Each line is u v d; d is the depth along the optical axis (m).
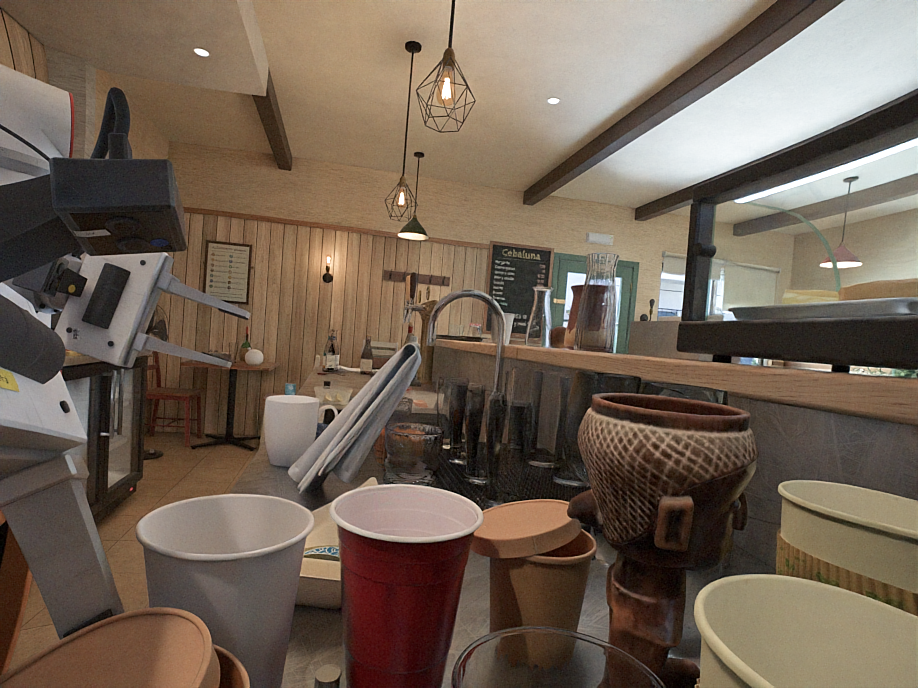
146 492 3.039
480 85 3.192
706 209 0.700
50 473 0.211
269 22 2.651
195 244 4.677
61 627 0.201
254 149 4.686
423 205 5.111
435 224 5.147
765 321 0.565
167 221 0.202
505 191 5.288
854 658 0.167
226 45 2.542
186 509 0.288
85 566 0.208
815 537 0.270
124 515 2.650
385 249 5.052
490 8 2.414
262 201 4.784
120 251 0.216
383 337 5.090
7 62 2.547
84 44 2.681
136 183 0.191
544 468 0.860
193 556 0.221
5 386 0.173
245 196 4.750
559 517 0.357
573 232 5.473
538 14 2.427
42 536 0.206
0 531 1.868
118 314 0.542
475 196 5.222
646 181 4.720
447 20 2.539
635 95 3.137
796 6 2.144
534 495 0.710
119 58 2.760
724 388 0.613
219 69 2.798
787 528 0.291
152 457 3.765
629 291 5.651
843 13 2.356
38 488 0.208
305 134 4.234
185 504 0.287
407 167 4.866
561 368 1.104
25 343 0.180
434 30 2.635
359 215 4.981
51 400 0.211
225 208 4.717
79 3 2.373
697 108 3.215
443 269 5.188
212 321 4.742
